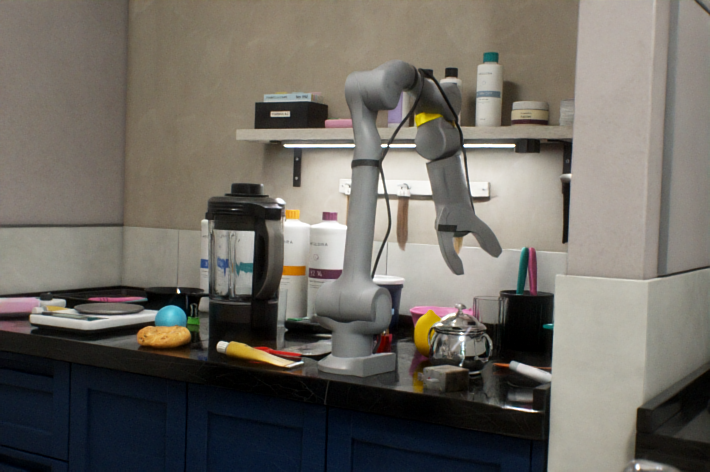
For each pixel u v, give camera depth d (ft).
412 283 6.627
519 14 6.219
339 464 4.668
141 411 5.381
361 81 4.890
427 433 4.413
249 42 7.371
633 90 3.893
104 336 5.752
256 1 7.330
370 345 4.871
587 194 4.000
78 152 7.631
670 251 4.146
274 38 7.247
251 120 7.374
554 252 6.090
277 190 7.256
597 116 3.972
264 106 6.870
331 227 6.514
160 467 5.313
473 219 5.502
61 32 7.419
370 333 4.797
